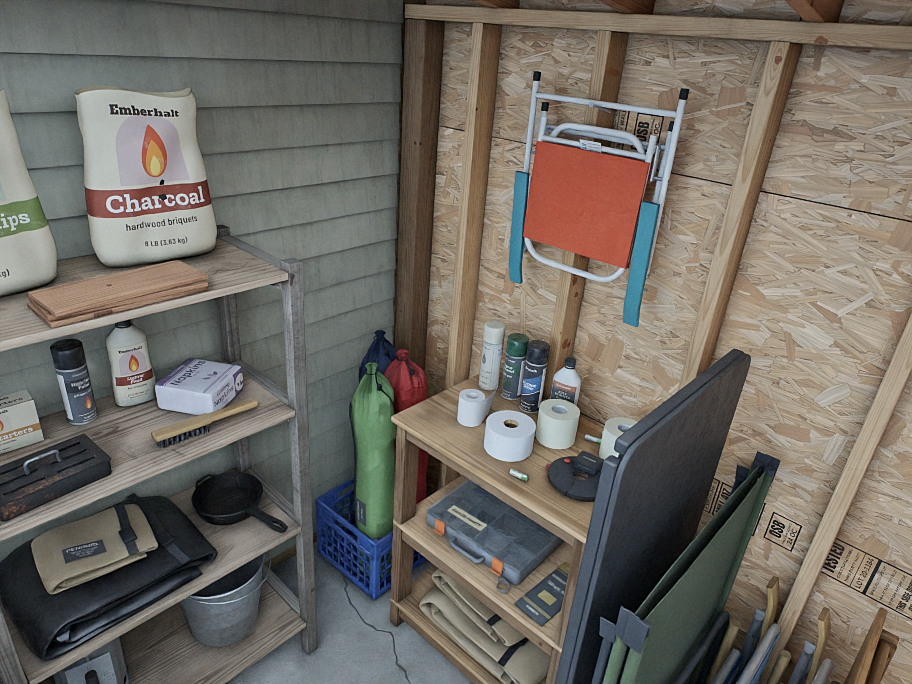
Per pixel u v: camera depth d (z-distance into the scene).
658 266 1.668
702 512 1.663
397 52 1.944
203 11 1.496
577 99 1.545
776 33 1.256
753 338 1.549
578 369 1.948
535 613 1.688
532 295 1.989
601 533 1.129
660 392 1.772
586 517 1.480
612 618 1.354
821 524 1.476
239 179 1.708
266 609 2.011
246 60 1.615
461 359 2.223
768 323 1.514
